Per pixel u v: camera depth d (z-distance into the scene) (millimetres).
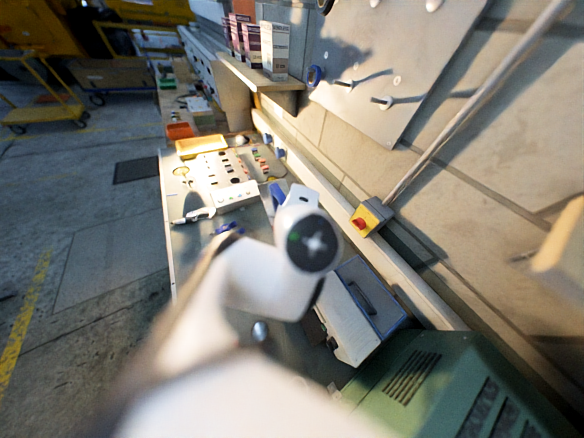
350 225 631
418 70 318
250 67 708
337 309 450
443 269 426
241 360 70
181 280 590
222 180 879
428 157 354
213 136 1167
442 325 433
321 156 717
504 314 347
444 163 347
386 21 335
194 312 96
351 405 369
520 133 251
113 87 3038
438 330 418
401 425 261
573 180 227
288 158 914
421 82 320
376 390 363
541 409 271
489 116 272
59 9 3000
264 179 987
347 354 393
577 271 137
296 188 319
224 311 544
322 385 459
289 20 599
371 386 385
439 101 319
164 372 60
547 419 264
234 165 971
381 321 468
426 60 303
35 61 2811
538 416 265
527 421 259
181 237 695
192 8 1695
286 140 926
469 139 302
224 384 59
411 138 385
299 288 186
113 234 1565
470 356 307
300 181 990
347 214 626
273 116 1003
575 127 213
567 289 136
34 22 2831
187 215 741
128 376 61
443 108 318
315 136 705
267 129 1039
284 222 187
